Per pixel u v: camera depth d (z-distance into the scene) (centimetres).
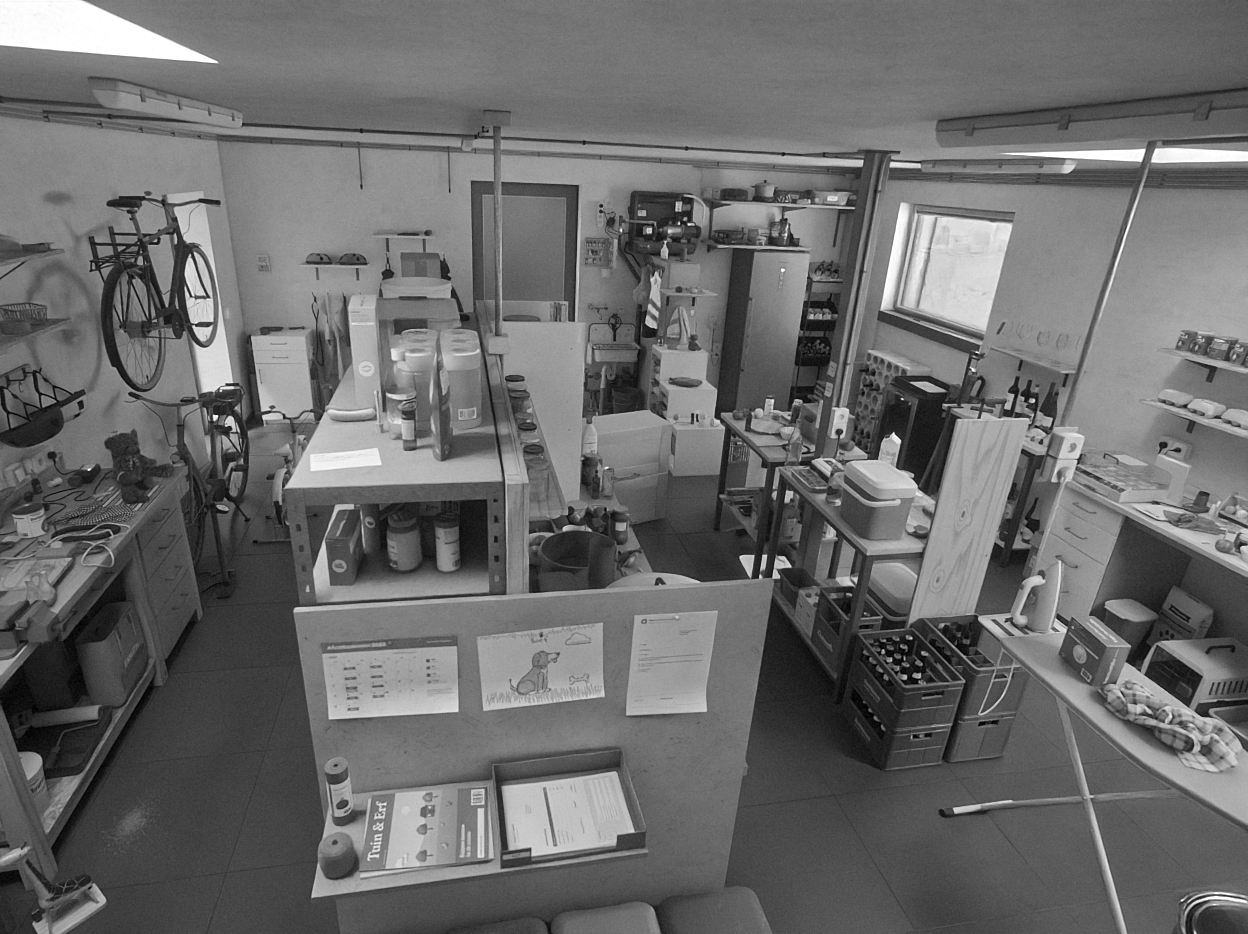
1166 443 417.7
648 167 705.9
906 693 303.3
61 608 256.0
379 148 653.5
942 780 317.1
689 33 91.4
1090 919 259.9
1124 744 216.3
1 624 225.9
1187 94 125.1
